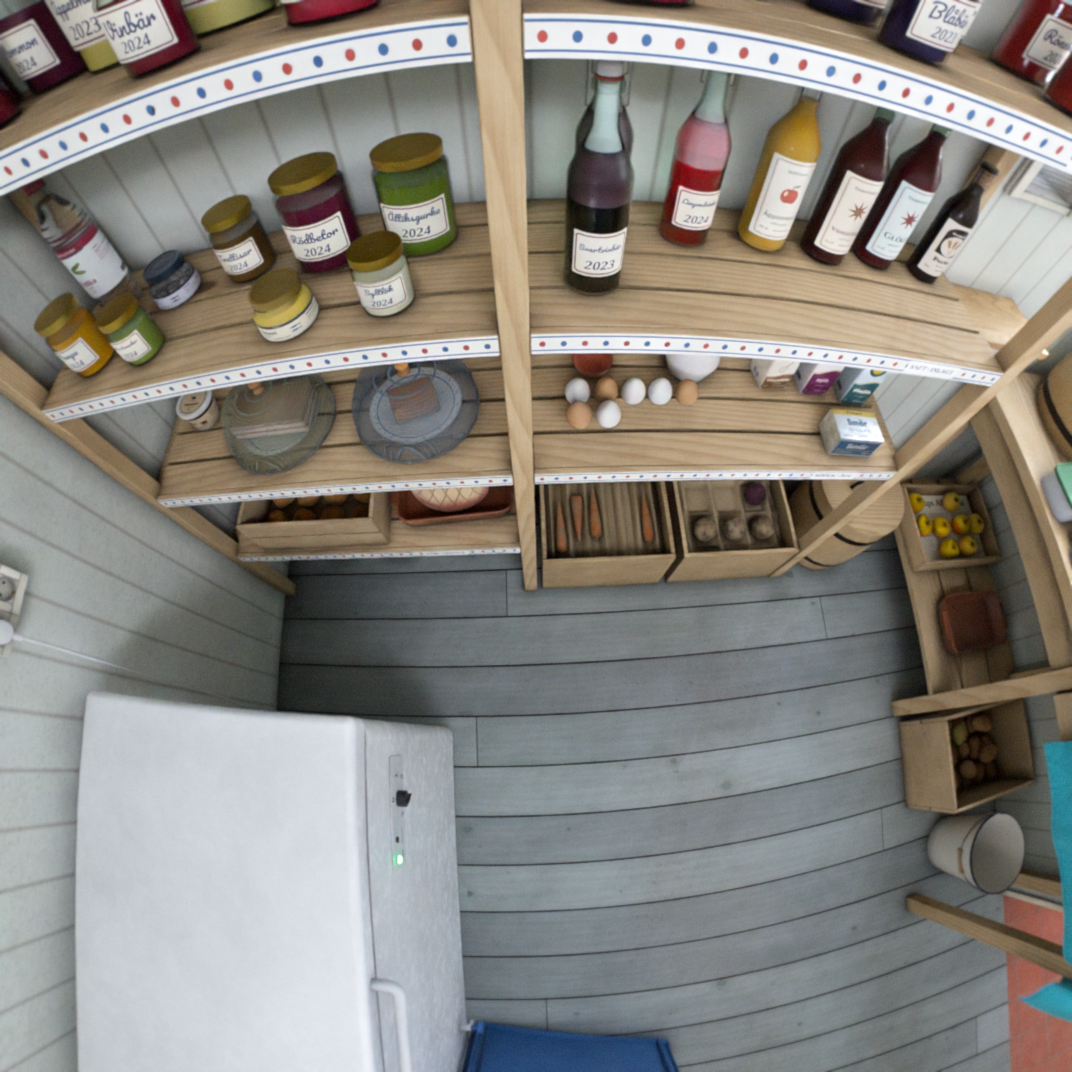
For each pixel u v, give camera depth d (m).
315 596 1.539
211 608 1.110
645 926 1.155
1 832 0.427
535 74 0.483
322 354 0.555
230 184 0.571
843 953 1.071
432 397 0.813
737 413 0.923
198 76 0.232
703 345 0.573
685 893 1.191
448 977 0.897
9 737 0.479
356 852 0.541
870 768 1.302
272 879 0.513
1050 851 0.943
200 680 1.027
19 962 0.385
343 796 0.563
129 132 0.253
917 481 1.450
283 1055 0.410
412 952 0.686
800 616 1.504
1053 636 0.770
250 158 0.540
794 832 1.243
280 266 0.628
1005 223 0.594
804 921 1.128
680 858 1.234
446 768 1.198
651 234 0.637
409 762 0.861
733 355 0.588
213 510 1.140
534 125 0.557
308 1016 0.438
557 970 1.106
